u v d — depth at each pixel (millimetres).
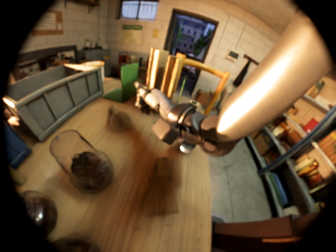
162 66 312
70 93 199
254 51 1682
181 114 155
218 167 1220
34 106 105
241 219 712
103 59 1881
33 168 90
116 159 187
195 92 2727
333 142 330
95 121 243
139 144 233
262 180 1169
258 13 1010
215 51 1933
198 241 105
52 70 214
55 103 160
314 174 517
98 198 120
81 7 831
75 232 66
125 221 109
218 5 1224
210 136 124
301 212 434
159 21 1644
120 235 91
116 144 213
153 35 1874
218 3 1193
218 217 559
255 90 77
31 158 98
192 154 252
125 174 170
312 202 368
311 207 332
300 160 766
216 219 545
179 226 123
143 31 1819
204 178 206
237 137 103
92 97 295
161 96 188
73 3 649
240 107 91
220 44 1800
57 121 173
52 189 91
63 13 627
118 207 122
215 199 877
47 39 650
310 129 651
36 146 120
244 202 874
